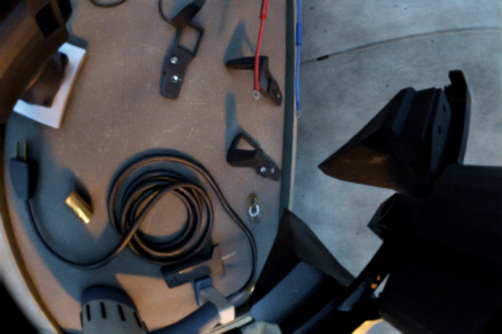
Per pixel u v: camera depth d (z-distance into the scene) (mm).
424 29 210
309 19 400
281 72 345
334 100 339
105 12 133
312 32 390
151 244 163
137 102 173
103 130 145
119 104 158
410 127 56
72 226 104
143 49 174
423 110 55
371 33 287
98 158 139
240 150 234
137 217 147
